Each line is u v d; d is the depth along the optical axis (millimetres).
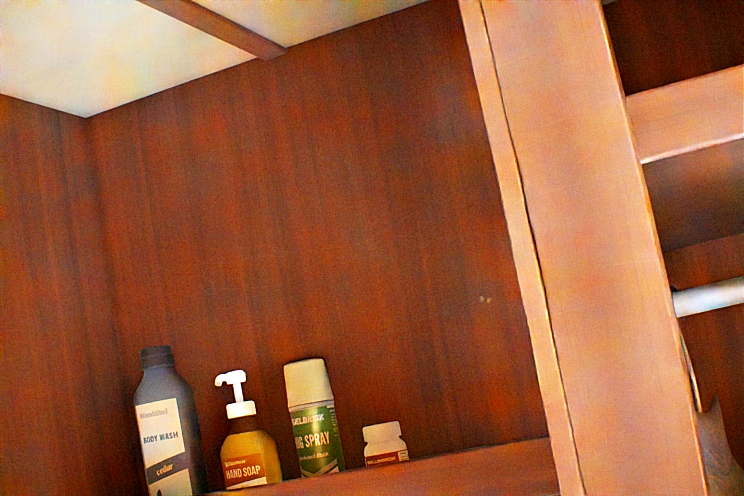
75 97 1500
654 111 706
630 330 682
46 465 1337
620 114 696
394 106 1403
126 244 1544
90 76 1433
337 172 1426
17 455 1294
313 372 1296
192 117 1519
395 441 1257
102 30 1294
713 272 1223
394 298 1381
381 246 1394
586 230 698
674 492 662
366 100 1419
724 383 1208
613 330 686
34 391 1352
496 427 1316
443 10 1388
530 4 725
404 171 1390
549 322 703
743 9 1232
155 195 1532
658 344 674
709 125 691
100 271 1540
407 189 1386
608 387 684
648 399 674
